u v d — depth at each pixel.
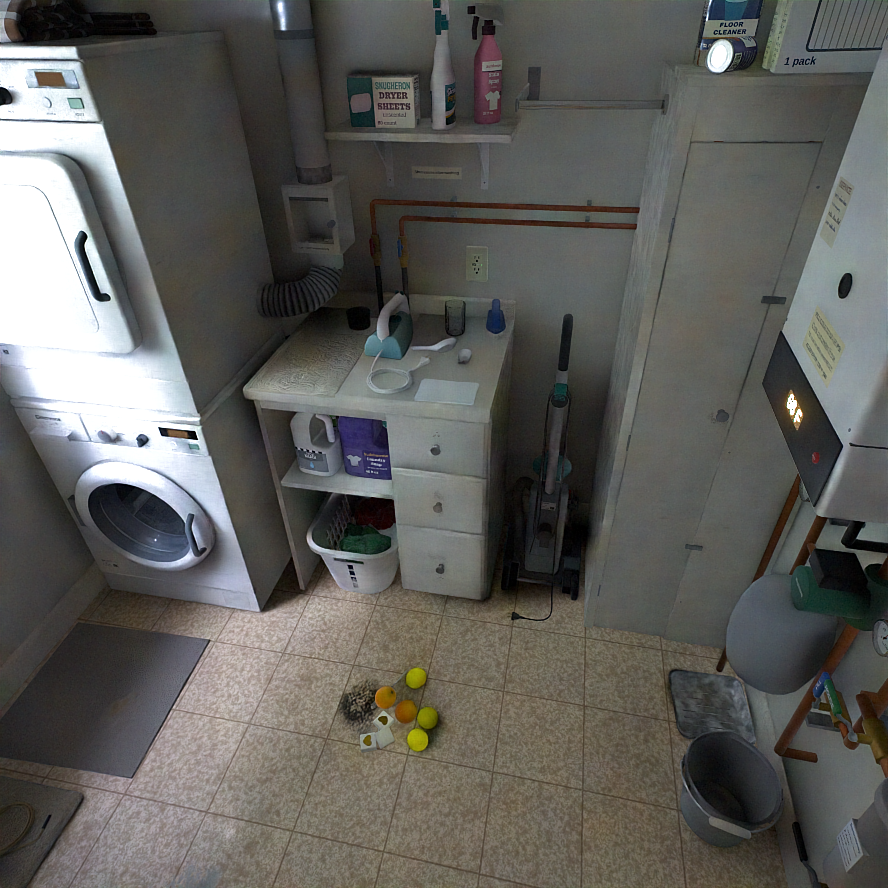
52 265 1.400
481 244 1.914
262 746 1.797
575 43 1.563
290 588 2.271
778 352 1.174
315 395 1.662
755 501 1.654
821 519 1.347
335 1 1.615
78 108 1.221
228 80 1.646
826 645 1.315
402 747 1.784
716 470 1.623
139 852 1.587
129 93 1.300
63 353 1.622
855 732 1.119
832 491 0.919
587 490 2.409
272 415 1.857
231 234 1.731
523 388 2.192
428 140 1.542
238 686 1.954
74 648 2.076
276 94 1.778
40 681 1.980
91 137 1.257
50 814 1.635
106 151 1.268
